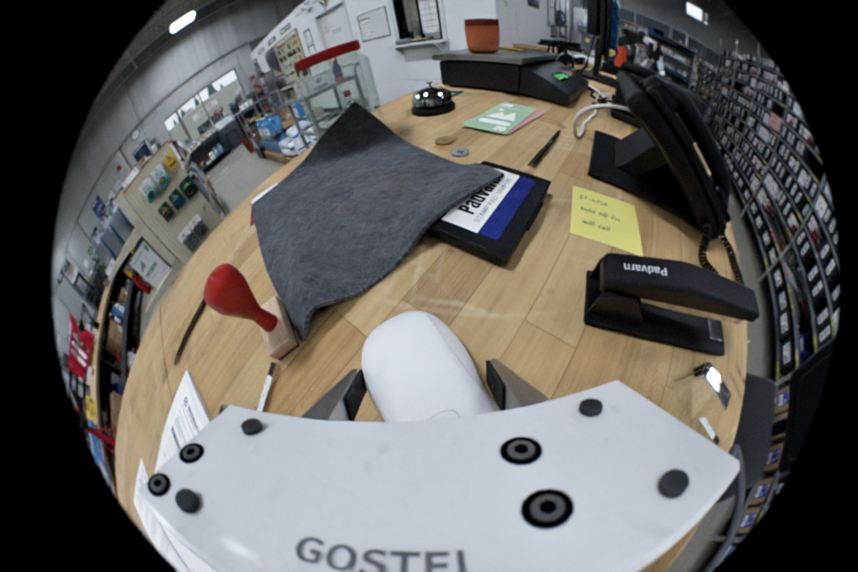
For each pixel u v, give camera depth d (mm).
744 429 216
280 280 196
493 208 199
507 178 221
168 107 2000
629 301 124
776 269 656
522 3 1355
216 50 2152
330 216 240
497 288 177
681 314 135
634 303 123
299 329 167
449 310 172
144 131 1657
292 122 2434
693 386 91
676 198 204
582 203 217
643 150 198
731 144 1446
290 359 161
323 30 2144
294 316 173
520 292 173
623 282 120
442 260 196
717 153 109
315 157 313
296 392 147
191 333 183
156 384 144
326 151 308
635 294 121
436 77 2217
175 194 703
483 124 325
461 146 296
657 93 108
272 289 201
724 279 92
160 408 126
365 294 186
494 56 359
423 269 193
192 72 1997
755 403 235
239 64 3088
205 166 3802
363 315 176
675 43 1413
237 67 3110
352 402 104
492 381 121
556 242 194
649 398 116
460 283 183
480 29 330
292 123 2396
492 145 292
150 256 718
